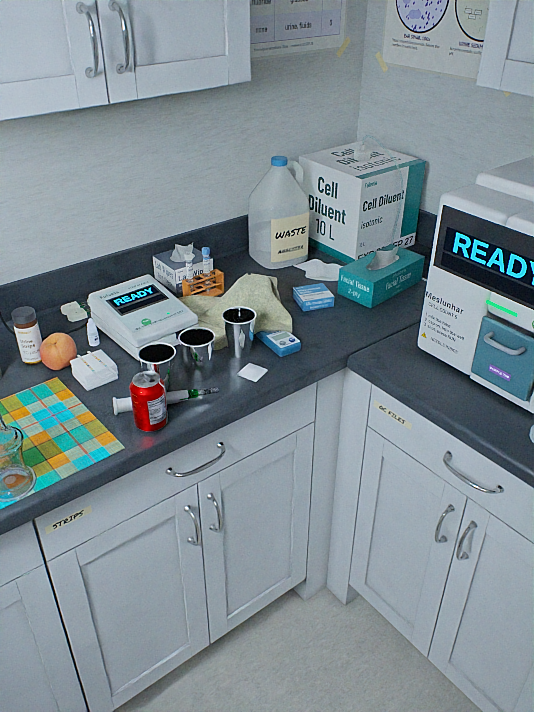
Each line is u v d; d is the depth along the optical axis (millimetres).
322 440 1648
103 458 1195
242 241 1952
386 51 1876
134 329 1449
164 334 1467
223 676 1793
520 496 1257
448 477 1403
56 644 1357
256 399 1353
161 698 1742
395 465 1537
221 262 1890
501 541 1341
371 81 1960
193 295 1668
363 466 1643
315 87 1890
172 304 1535
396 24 1817
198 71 1278
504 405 1330
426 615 1649
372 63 1933
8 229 1514
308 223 1828
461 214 1258
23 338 1409
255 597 1803
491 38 1271
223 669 1809
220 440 1393
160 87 1243
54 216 1570
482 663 1546
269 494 1618
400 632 1776
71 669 1425
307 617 1945
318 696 1746
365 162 1837
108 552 1342
